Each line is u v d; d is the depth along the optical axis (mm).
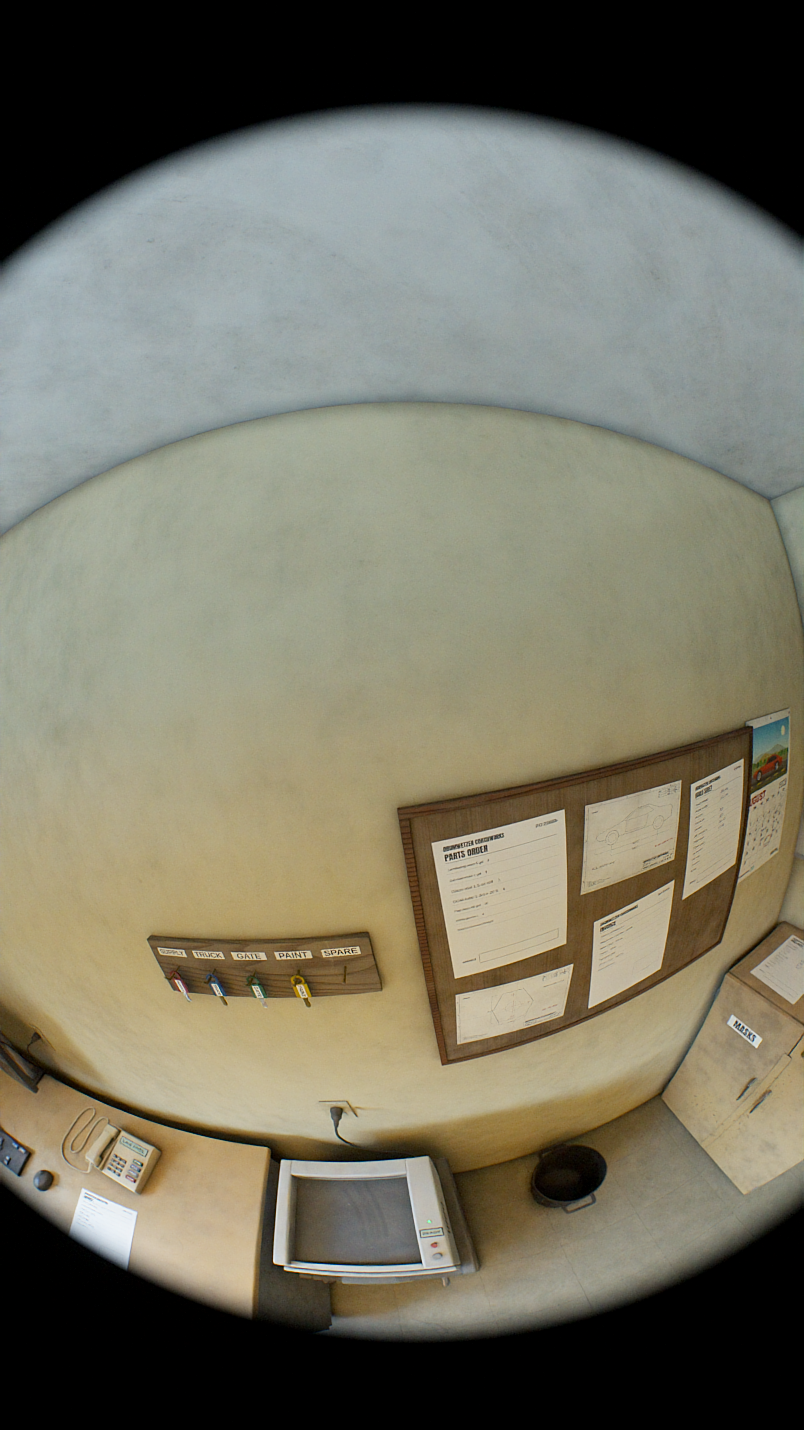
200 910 464
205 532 436
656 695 550
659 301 158
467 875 502
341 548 467
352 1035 511
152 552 424
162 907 453
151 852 448
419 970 518
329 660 474
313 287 191
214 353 254
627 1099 690
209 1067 472
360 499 466
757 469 488
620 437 521
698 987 655
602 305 204
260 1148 417
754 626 594
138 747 439
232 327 220
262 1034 487
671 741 561
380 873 500
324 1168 360
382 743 490
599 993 566
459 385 424
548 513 506
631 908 556
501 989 527
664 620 547
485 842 503
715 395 310
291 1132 510
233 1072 481
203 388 314
